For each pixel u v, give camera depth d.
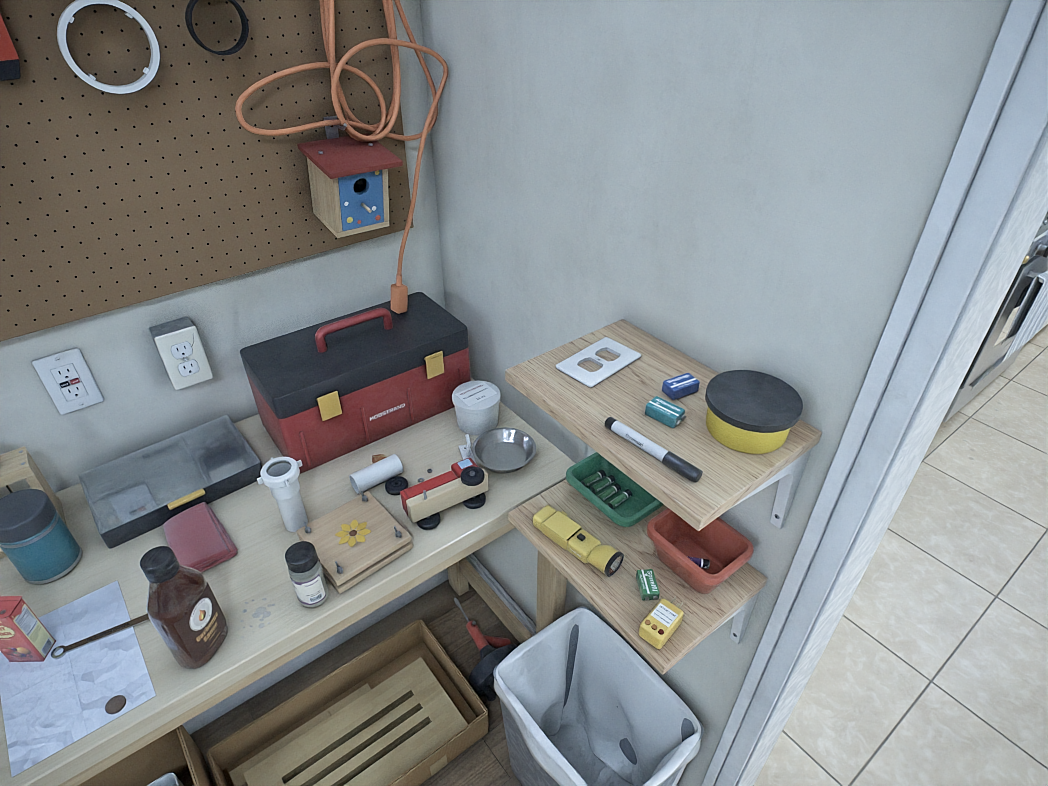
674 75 0.780
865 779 1.580
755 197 0.754
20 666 0.873
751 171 0.745
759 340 0.827
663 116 0.817
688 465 0.724
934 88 0.567
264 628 0.926
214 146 1.022
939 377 0.671
